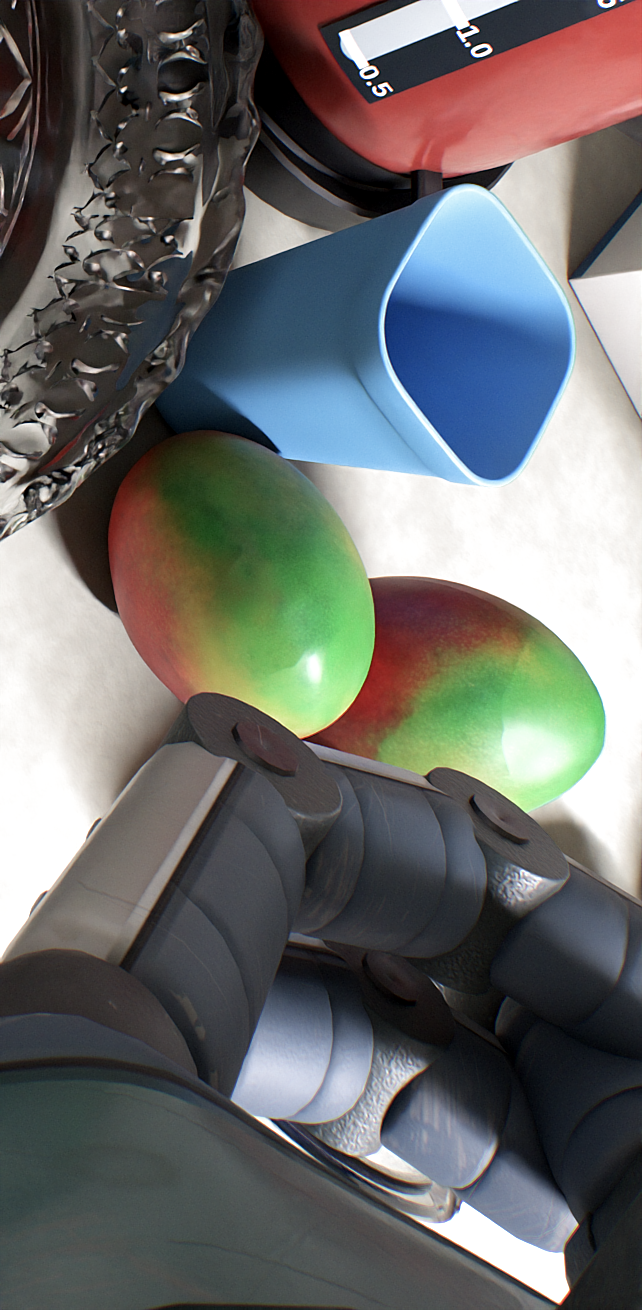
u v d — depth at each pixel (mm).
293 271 378
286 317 365
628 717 543
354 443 366
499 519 512
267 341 369
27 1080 72
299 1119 134
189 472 366
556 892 132
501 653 380
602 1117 128
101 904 91
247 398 382
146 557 362
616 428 557
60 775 392
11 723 384
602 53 373
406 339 409
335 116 423
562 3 363
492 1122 135
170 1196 65
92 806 398
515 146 424
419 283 396
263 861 106
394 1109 136
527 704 376
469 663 380
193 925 93
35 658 391
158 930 91
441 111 407
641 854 539
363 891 122
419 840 126
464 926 128
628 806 537
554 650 384
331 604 339
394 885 123
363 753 389
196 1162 67
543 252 541
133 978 86
